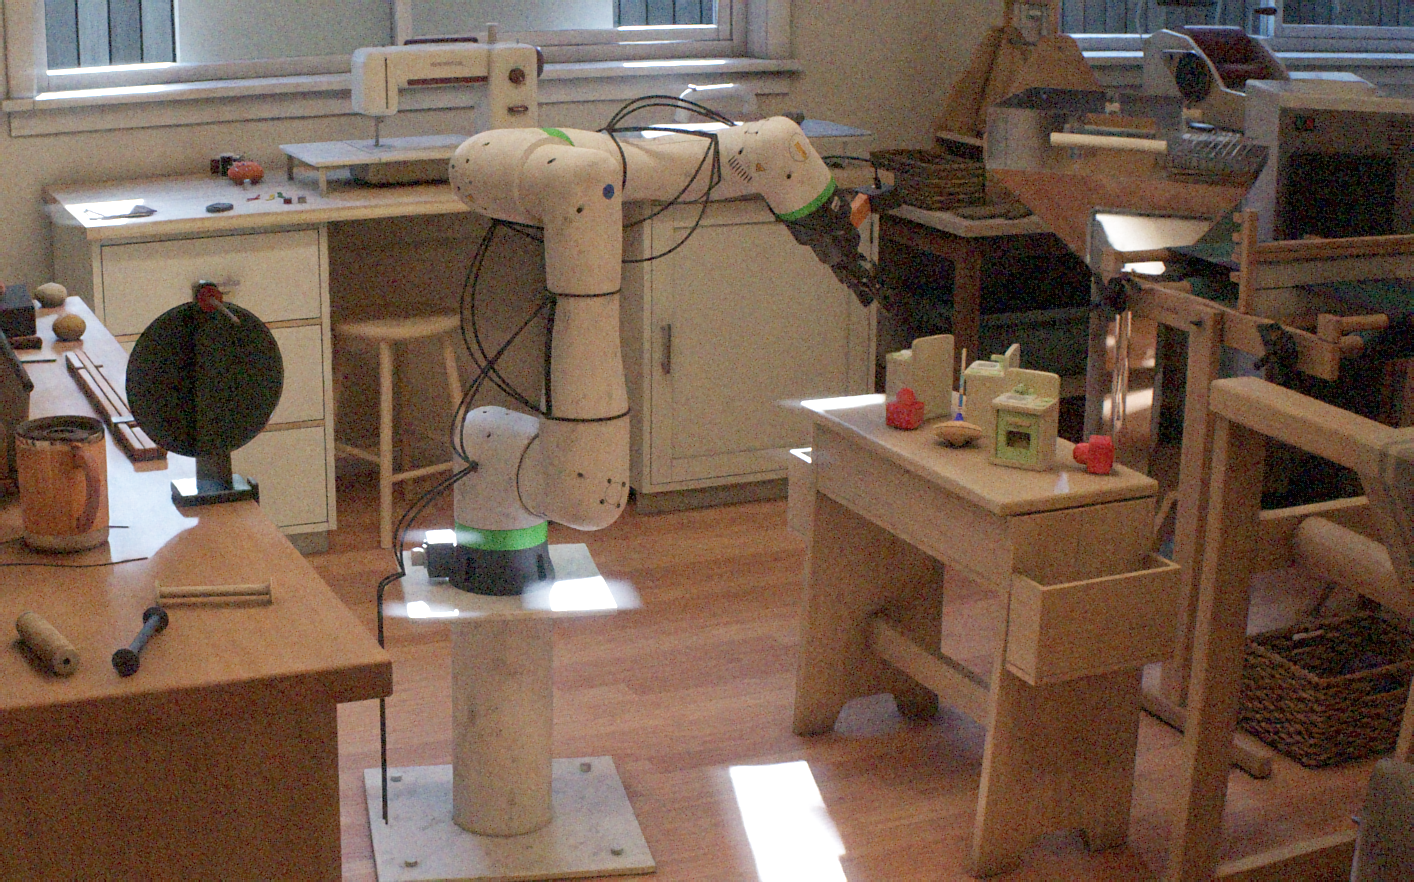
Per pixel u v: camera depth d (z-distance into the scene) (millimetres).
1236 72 5070
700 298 4561
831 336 4677
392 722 3593
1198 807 2669
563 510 2857
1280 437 2397
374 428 5067
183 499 2083
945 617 3984
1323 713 3174
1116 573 2862
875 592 3438
